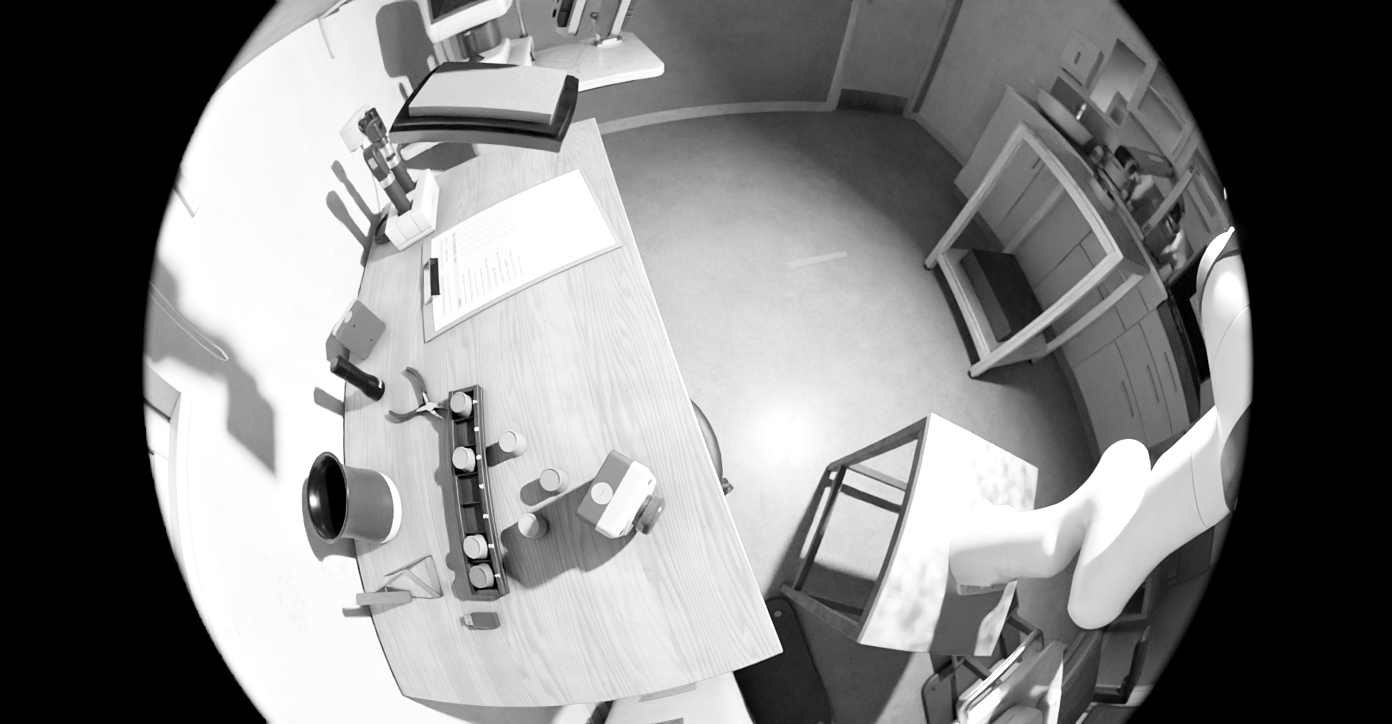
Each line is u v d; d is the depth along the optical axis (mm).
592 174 564
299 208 276
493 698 252
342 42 223
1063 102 835
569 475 375
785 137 1816
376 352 420
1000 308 1110
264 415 199
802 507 1064
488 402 402
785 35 1420
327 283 376
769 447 1137
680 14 1201
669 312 1312
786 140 1802
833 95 1885
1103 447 986
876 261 1462
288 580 149
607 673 288
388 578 296
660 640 309
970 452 559
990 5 818
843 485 1092
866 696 780
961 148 1889
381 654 242
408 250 501
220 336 120
